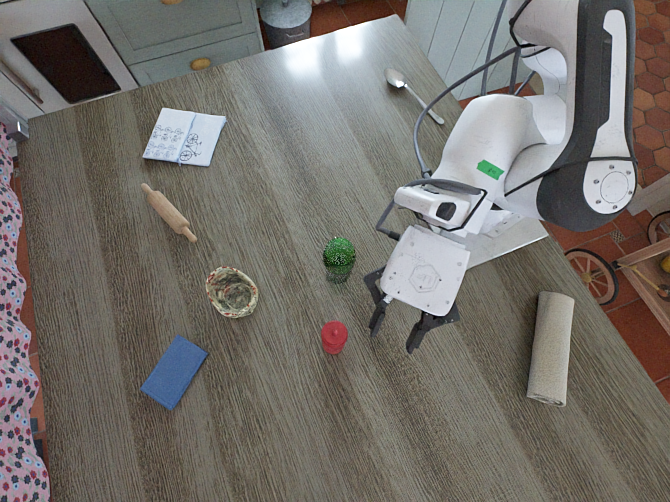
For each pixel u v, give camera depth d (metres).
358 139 1.057
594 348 0.838
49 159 1.023
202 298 0.875
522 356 0.830
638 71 2.113
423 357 0.827
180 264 0.908
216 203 0.974
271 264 0.909
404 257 0.472
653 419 0.783
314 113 1.092
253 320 0.856
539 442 0.764
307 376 0.810
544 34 0.405
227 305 0.859
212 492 0.727
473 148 0.430
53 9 1.275
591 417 0.783
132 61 1.547
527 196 0.428
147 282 0.890
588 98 0.363
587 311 0.870
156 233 0.939
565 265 0.914
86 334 0.842
